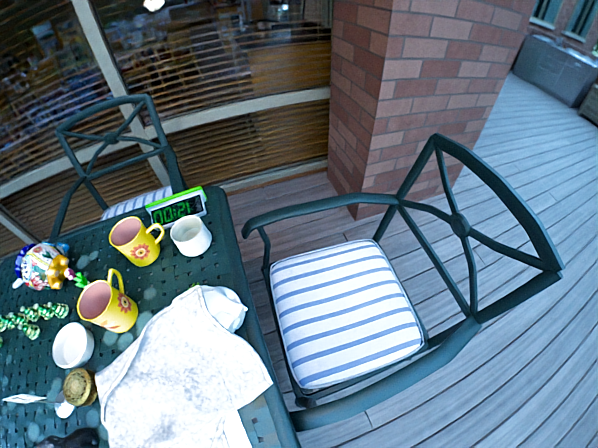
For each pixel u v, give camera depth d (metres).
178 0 7.305
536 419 0.773
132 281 0.516
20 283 0.486
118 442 0.293
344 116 1.237
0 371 0.335
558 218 1.544
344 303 0.742
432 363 0.451
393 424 0.856
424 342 0.698
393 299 0.745
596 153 2.253
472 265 0.530
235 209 1.621
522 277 1.254
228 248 0.575
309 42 1.265
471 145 1.368
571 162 2.059
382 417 0.877
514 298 0.428
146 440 0.303
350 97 1.110
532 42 3.347
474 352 1.019
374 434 0.836
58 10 5.712
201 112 1.231
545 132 2.449
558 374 0.882
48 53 4.876
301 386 0.599
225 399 0.358
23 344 0.389
